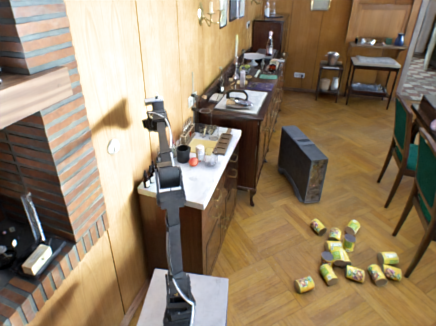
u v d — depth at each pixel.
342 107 4.519
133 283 1.766
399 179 2.387
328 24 4.620
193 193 1.549
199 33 2.256
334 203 2.607
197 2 2.133
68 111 1.052
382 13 4.280
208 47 2.505
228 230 2.356
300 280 1.872
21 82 0.820
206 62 2.508
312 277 1.969
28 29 0.860
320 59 4.873
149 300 1.095
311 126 3.968
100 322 1.478
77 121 1.107
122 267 1.614
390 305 1.789
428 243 1.788
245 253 2.154
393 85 4.230
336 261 1.971
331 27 4.622
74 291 1.253
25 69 0.889
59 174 1.056
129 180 1.561
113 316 1.593
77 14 1.060
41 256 1.061
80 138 1.130
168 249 0.876
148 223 1.695
